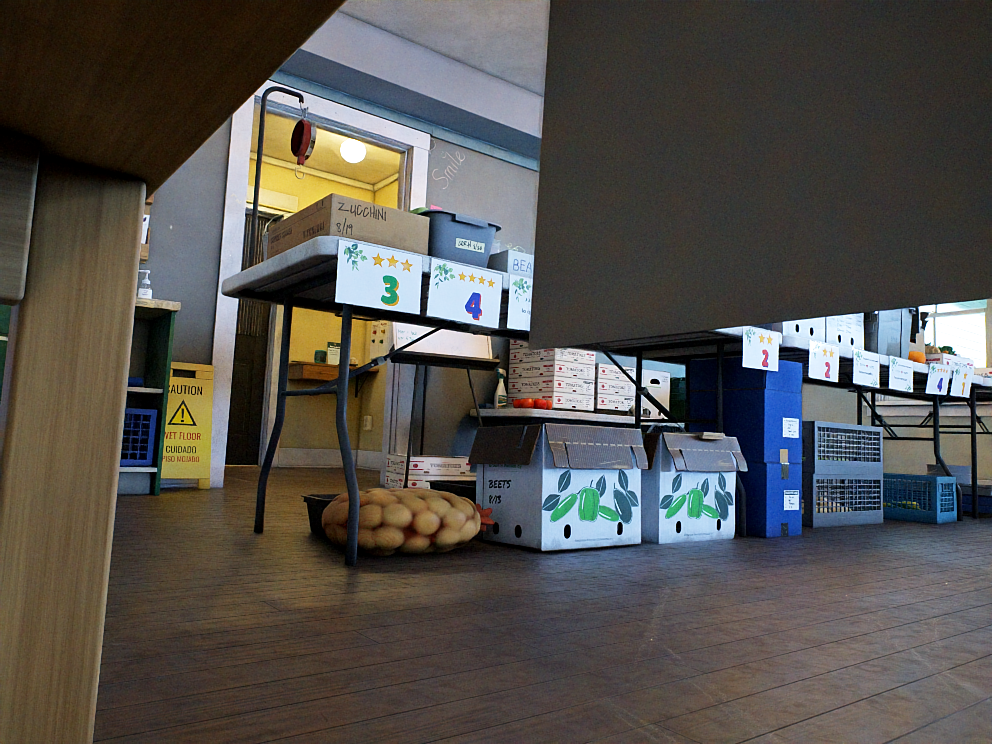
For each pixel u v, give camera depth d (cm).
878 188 7.2
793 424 274.0
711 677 98.1
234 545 191.1
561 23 11.7
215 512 263.8
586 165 10.8
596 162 10.6
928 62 7.0
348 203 169.1
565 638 114.3
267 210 607.8
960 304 951.4
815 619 135.4
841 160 7.6
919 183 6.9
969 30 6.7
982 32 6.7
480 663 99.7
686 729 79.6
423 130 460.7
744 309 8.3
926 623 136.4
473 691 88.5
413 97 430.7
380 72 409.8
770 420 265.9
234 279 209.3
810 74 8.0
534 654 105.0
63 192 28.9
